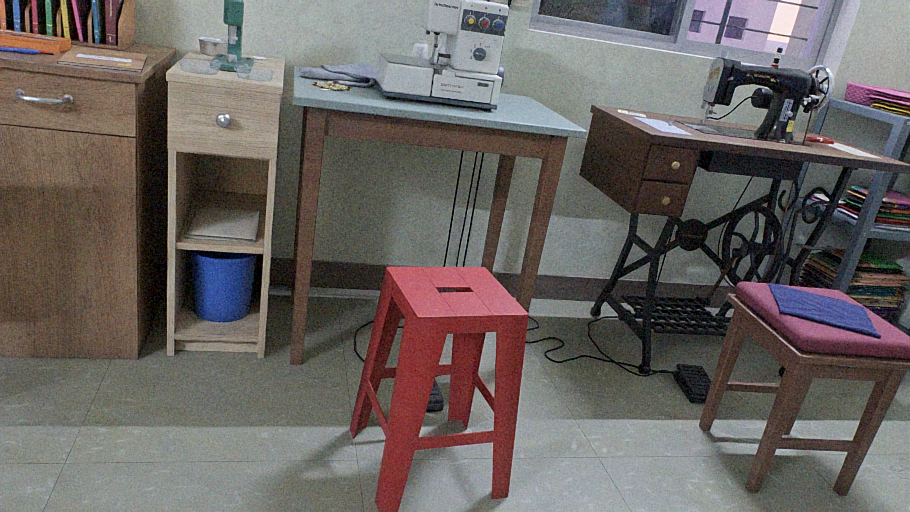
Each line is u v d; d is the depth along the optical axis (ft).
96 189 5.440
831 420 7.001
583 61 7.661
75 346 5.893
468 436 4.847
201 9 6.658
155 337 6.450
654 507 5.326
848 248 7.896
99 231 5.568
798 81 6.964
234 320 6.500
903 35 8.386
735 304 5.969
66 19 5.838
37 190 5.350
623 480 5.573
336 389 6.127
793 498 5.706
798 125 8.556
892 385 5.442
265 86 5.429
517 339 4.726
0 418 5.096
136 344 6.002
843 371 5.354
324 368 6.413
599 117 7.281
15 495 4.448
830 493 5.850
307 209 5.836
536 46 7.486
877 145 8.919
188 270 6.869
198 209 6.543
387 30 7.095
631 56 7.757
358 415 5.433
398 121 5.753
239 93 5.417
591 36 7.857
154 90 5.977
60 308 5.741
